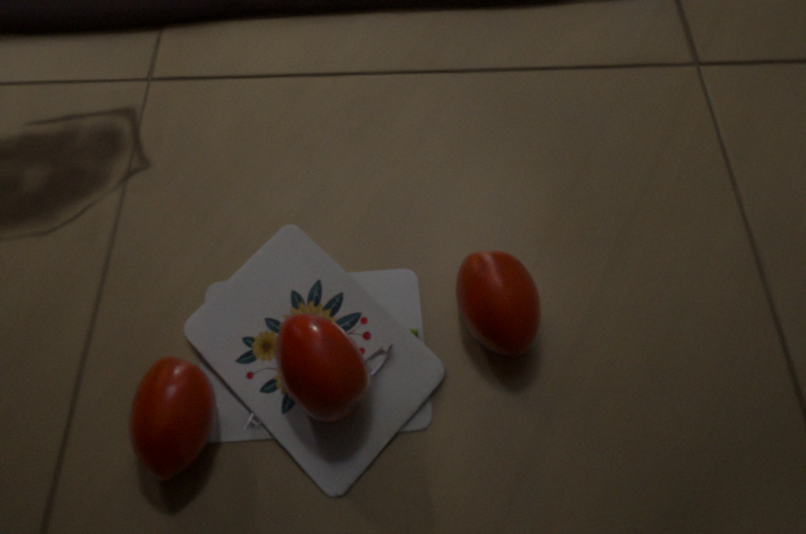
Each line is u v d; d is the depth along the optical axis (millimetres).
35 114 679
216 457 494
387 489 473
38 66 714
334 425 494
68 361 542
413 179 602
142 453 466
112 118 668
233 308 542
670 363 501
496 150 610
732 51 645
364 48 687
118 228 602
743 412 479
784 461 461
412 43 685
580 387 497
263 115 654
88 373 535
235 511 474
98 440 507
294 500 474
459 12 702
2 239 606
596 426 483
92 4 741
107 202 617
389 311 539
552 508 458
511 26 686
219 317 539
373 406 498
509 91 643
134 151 647
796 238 543
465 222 575
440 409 498
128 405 519
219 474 488
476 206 582
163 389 476
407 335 520
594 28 675
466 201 586
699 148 593
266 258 560
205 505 478
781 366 493
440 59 671
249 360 522
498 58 665
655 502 455
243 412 508
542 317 527
